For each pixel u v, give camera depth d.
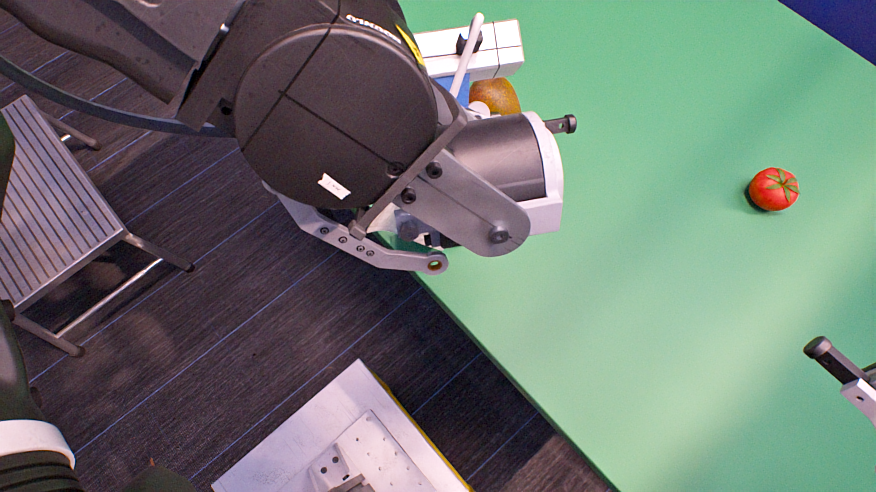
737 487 0.551
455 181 0.182
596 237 0.659
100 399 1.322
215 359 1.356
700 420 0.577
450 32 0.268
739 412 0.579
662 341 0.609
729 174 0.689
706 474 0.556
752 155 0.700
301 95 0.146
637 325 0.617
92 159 1.585
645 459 0.563
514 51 0.271
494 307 0.627
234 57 0.139
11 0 0.115
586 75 0.752
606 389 0.590
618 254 0.650
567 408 0.584
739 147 0.704
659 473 0.557
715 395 0.586
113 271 1.450
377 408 0.852
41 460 0.181
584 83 0.747
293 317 1.395
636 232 0.661
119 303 1.416
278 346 1.367
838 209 0.669
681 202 0.675
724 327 0.614
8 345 0.194
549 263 0.647
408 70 0.146
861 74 0.747
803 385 0.589
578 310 0.625
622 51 0.767
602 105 0.732
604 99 0.736
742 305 0.624
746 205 0.672
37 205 1.195
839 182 0.683
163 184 1.549
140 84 0.135
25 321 1.168
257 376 1.339
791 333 0.611
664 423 0.576
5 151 0.174
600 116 0.726
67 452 0.199
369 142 0.160
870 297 0.625
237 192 1.535
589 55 0.765
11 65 0.164
